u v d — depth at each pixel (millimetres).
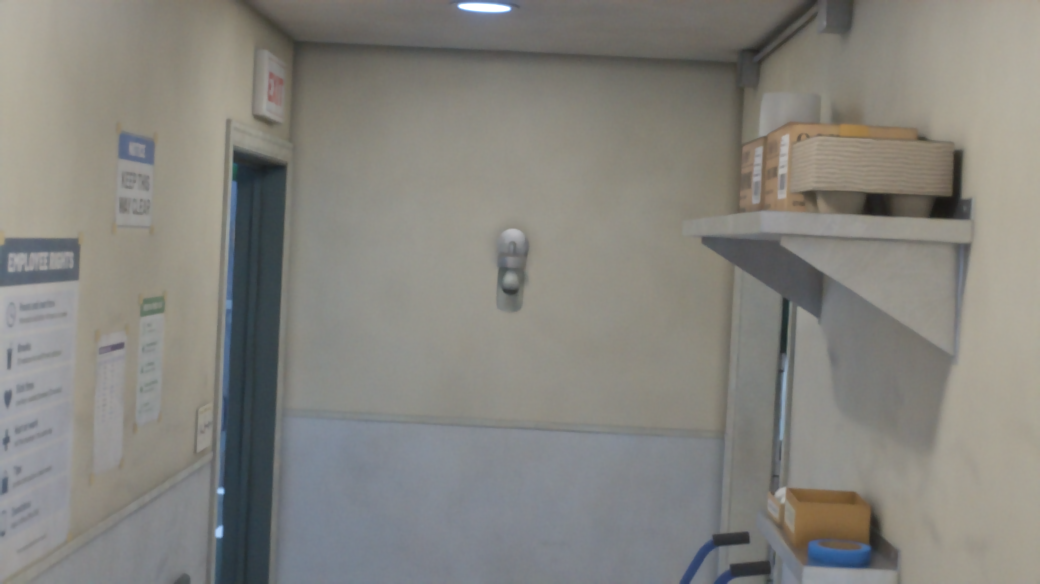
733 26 4323
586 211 5182
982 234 2279
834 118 3504
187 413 3848
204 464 4062
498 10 4220
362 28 4763
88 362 2968
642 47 4884
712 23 4287
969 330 2323
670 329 5190
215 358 4155
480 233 5189
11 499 2556
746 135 5032
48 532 2764
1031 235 2049
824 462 3417
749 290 4933
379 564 5227
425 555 5224
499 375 5202
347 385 5210
